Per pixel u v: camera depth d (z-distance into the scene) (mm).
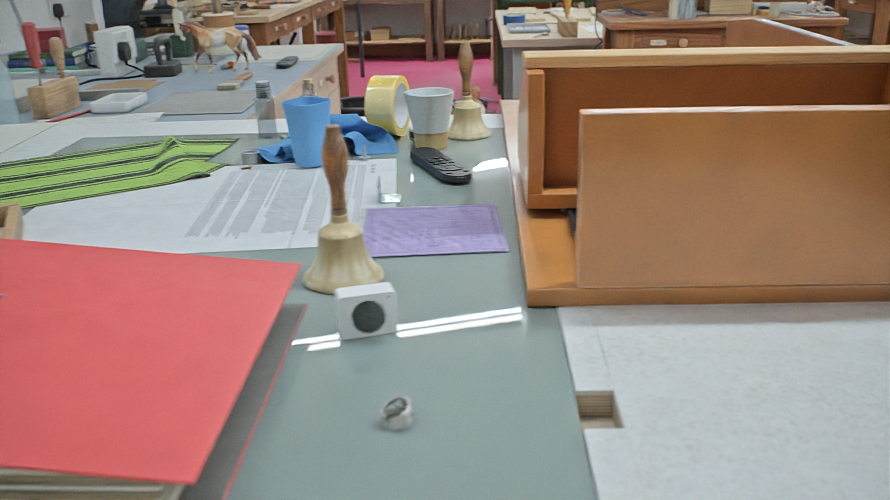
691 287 715
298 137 1175
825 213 684
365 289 678
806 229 690
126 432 471
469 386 602
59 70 1828
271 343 671
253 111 1752
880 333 658
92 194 1102
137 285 658
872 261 699
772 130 658
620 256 705
